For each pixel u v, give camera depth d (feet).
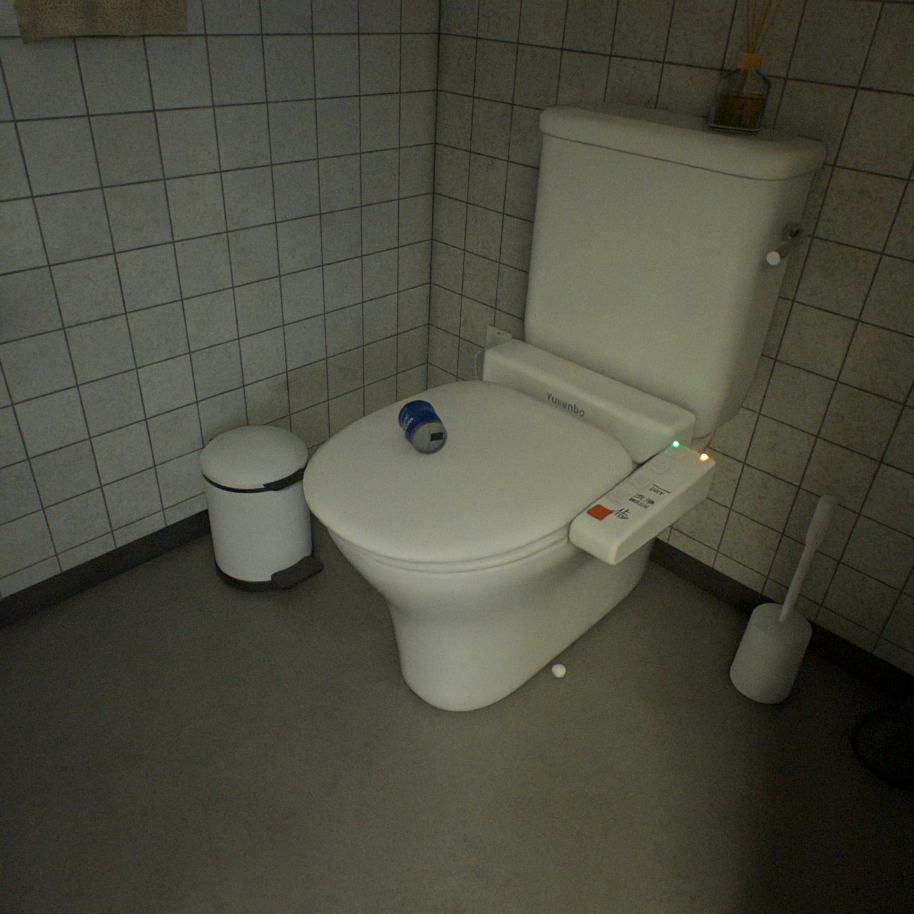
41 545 4.327
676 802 3.660
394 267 5.412
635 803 3.644
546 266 4.132
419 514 3.060
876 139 3.392
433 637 3.623
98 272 3.932
